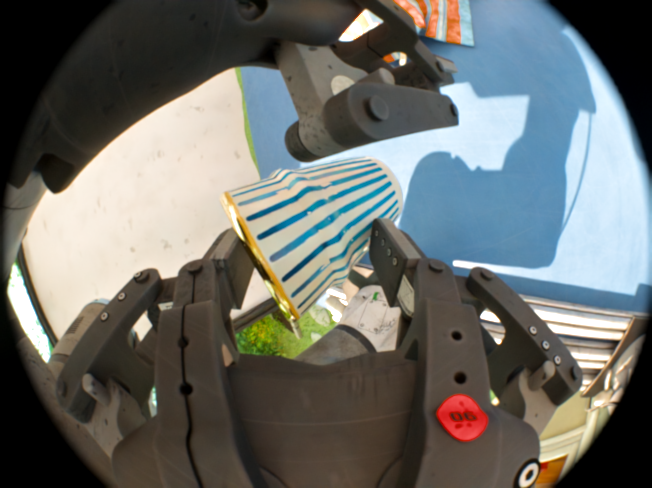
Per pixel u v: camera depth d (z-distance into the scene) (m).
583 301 0.104
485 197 0.196
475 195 0.205
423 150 0.230
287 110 0.366
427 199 0.255
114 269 0.304
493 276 0.052
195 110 0.387
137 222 0.335
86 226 0.232
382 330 0.273
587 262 0.097
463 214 0.225
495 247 0.205
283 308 0.081
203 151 0.440
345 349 0.249
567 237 0.121
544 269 0.156
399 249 0.070
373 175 0.104
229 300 0.064
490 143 0.165
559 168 0.107
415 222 0.282
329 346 0.254
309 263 0.082
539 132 0.111
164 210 0.381
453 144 0.199
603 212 0.064
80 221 0.215
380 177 0.106
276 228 0.076
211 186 0.456
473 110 0.160
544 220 0.143
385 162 0.277
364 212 0.097
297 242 0.079
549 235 0.142
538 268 0.163
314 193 0.084
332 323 2.163
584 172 0.078
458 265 0.254
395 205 0.112
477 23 0.081
